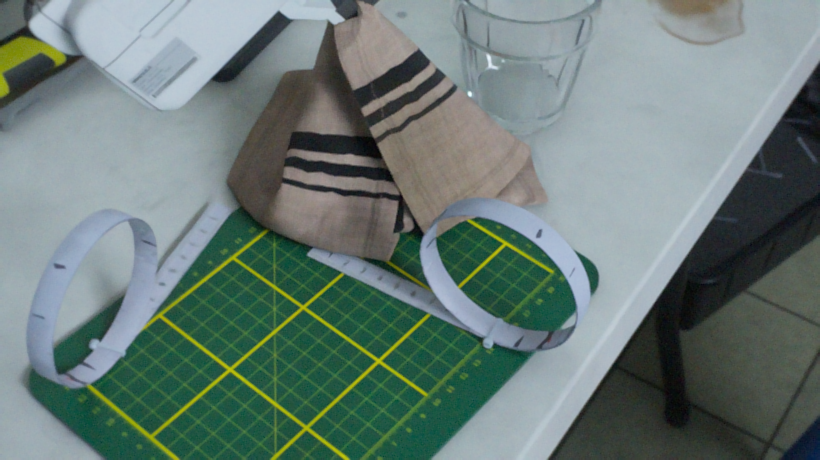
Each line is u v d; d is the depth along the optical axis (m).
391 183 0.630
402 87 0.612
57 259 0.525
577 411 0.623
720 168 0.687
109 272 0.631
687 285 1.468
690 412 1.461
